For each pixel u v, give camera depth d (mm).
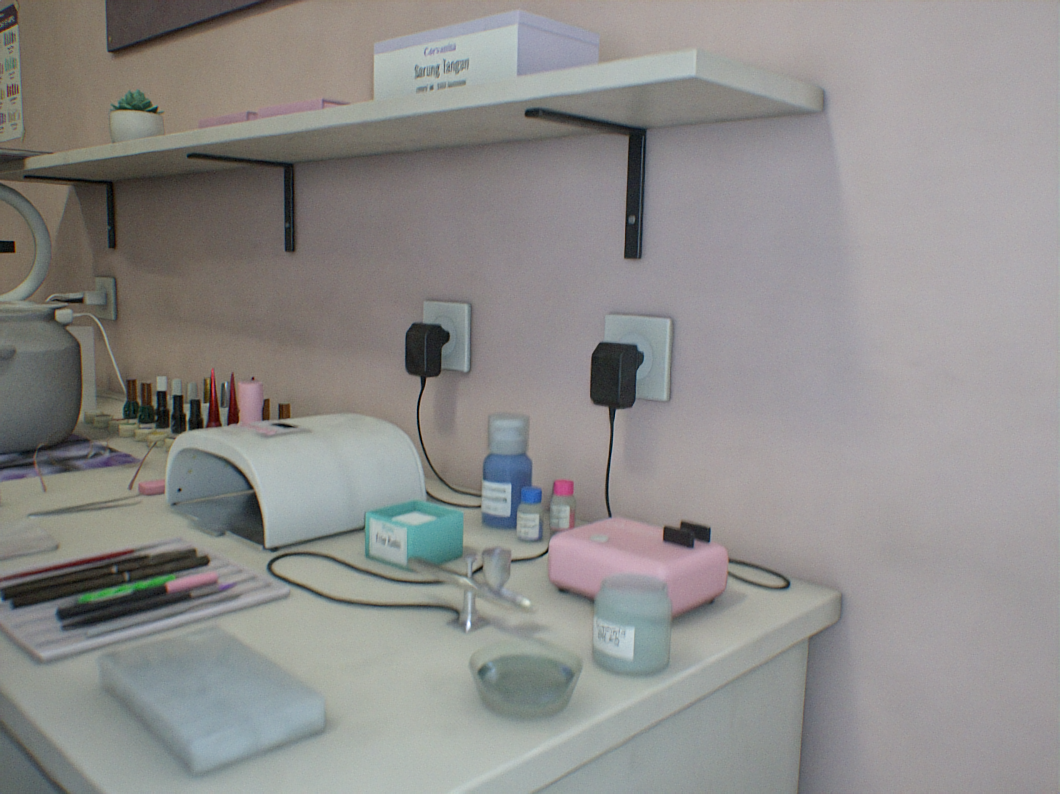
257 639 699
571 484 989
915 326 774
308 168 1364
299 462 941
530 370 1086
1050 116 691
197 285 1630
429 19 1156
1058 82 686
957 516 763
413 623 737
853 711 841
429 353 1134
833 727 856
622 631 648
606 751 602
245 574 831
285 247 1410
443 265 1176
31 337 1285
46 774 631
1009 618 741
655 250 949
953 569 769
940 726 787
